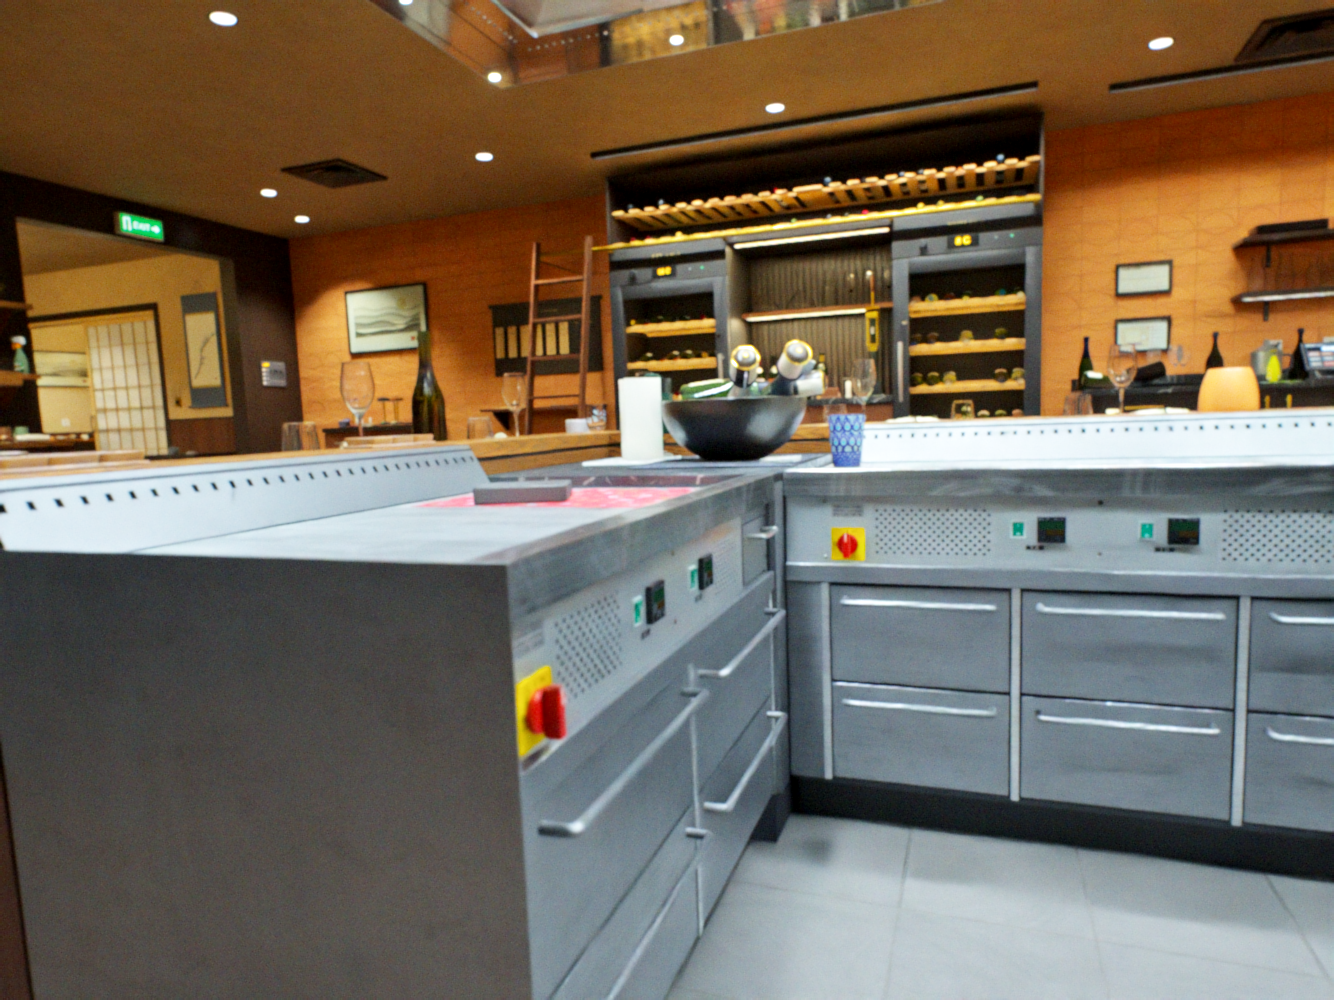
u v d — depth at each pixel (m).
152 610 0.838
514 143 4.914
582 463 2.221
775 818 1.662
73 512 0.996
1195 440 1.946
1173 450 1.953
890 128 4.906
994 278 5.231
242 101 4.136
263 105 4.197
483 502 1.435
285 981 0.834
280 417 7.053
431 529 1.137
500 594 0.694
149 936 0.897
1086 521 1.490
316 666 0.772
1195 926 1.351
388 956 0.783
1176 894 1.440
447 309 6.670
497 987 0.743
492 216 6.437
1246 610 1.413
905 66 4.022
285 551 0.982
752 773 1.327
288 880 0.816
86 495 1.021
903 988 1.233
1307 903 1.400
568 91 4.169
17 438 4.796
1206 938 1.320
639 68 3.927
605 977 0.901
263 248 6.881
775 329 5.764
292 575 0.770
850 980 1.255
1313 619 1.351
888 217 4.828
